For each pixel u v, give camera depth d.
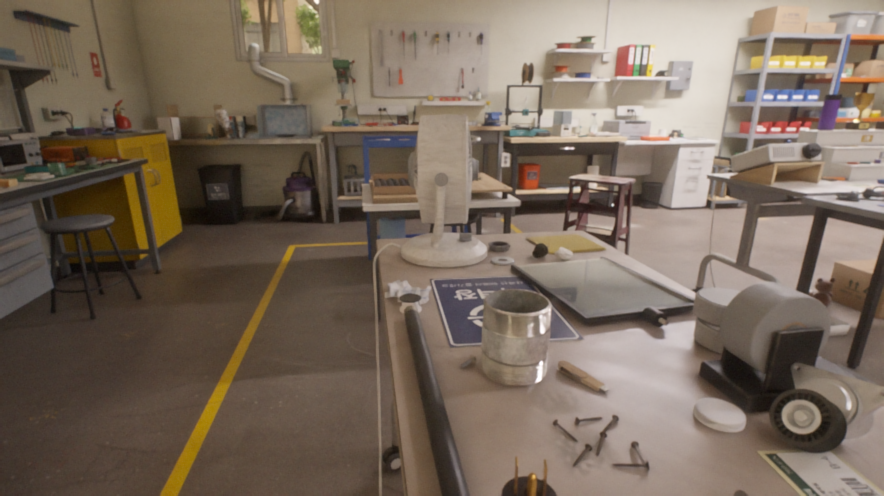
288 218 4.630
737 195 2.355
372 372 1.976
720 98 5.415
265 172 4.901
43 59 3.048
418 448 0.494
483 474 0.459
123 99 4.051
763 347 0.545
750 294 0.565
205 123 4.676
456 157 0.962
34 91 2.949
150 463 1.472
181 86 4.547
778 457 0.478
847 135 2.441
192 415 1.702
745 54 5.304
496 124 4.415
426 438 0.509
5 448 1.539
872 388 0.473
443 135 0.974
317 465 1.462
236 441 1.568
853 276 2.577
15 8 2.819
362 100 4.834
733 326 0.566
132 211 3.143
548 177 5.385
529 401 0.573
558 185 5.074
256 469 1.446
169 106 4.332
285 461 1.479
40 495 1.351
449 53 4.805
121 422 1.665
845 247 3.716
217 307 2.626
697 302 0.714
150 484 1.390
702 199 5.095
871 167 2.265
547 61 4.998
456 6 4.704
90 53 3.580
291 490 1.366
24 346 2.200
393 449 1.438
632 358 0.670
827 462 0.471
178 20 4.381
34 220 1.988
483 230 4.261
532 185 4.875
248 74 4.604
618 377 0.623
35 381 1.917
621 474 0.458
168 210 3.718
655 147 5.286
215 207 4.427
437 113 4.986
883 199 1.678
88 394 1.829
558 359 0.668
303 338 2.269
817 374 0.518
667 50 5.157
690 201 5.080
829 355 2.101
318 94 4.754
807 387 0.511
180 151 4.717
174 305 2.654
